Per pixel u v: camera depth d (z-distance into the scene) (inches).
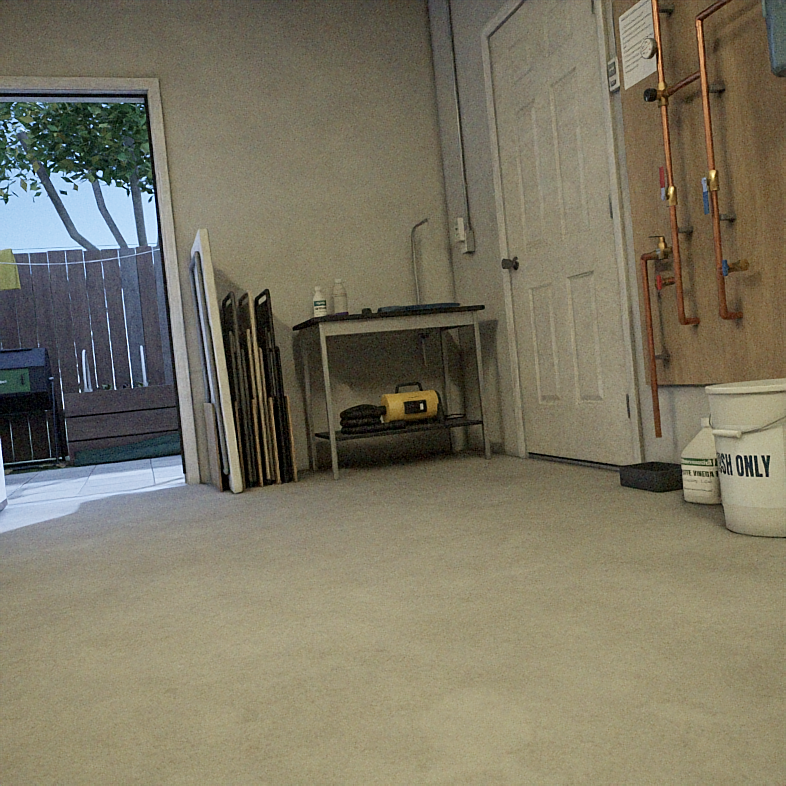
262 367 155.98
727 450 80.32
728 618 56.43
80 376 278.36
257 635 62.79
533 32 140.32
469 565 78.29
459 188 177.36
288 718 46.75
